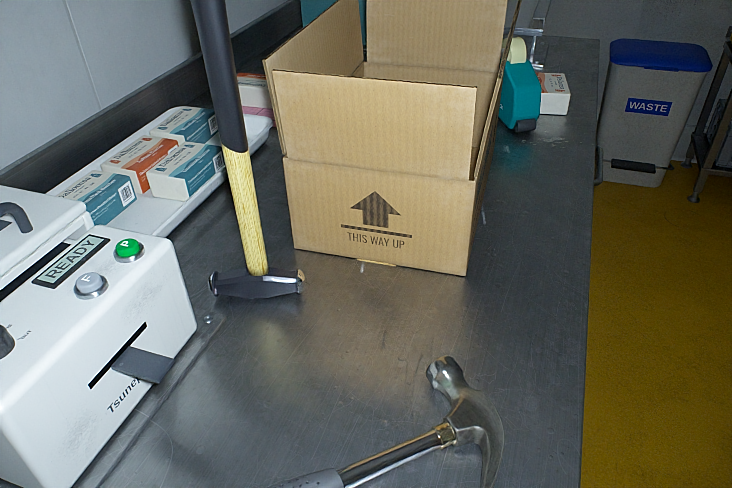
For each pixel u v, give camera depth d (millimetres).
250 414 498
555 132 919
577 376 521
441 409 496
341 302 610
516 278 633
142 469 458
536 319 581
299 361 545
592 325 1764
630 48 2170
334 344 561
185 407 505
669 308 1814
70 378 414
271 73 563
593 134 910
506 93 910
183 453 468
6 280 452
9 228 483
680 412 1500
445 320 584
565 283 624
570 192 773
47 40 817
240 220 554
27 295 446
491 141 747
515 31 1191
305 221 656
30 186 759
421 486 439
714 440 1430
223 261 673
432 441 448
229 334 576
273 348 559
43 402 393
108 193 726
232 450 469
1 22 745
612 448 1421
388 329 576
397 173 580
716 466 1373
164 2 1037
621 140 2309
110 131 880
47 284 451
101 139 865
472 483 440
